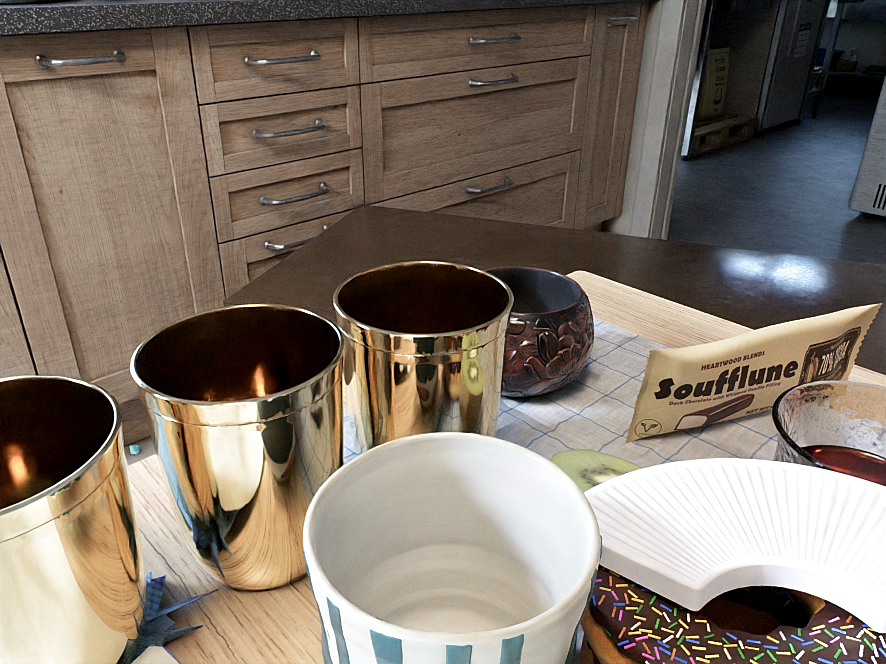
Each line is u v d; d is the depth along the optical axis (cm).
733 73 456.3
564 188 235.7
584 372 45.8
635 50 235.9
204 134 142.7
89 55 123.5
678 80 235.3
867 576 20.4
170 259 147.6
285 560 28.6
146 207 140.3
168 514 34.0
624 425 40.7
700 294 131.3
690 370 36.4
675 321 52.7
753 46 442.5
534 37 200.9
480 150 201.3
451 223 165.0
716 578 21.0
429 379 29.5
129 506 23.9
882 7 542.5
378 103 170.0
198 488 26.3
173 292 150.6
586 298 42.3
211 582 30.3
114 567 23.1
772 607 25.4
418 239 155.4
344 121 165.9
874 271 141.9
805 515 22.8
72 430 26.1
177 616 28.7
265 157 153.9
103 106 128.6
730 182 360.3
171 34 131.7
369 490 22.3
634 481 25.0
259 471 25.9
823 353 40.2
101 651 23.5
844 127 483.4
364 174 174.4
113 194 135.1
